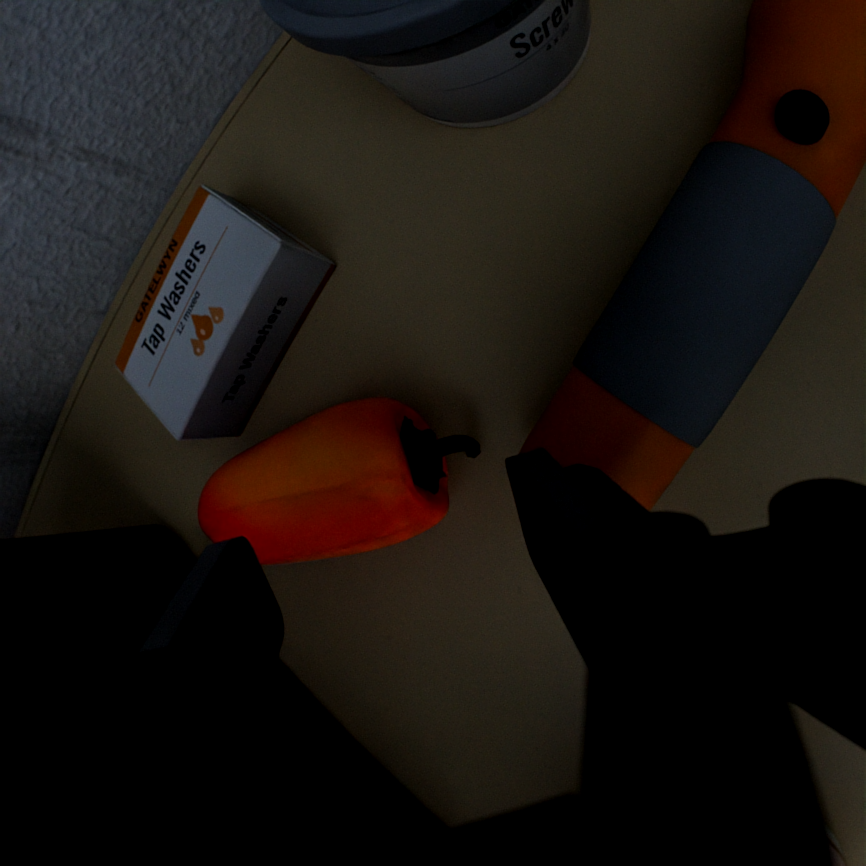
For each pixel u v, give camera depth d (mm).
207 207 159
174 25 154
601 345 112
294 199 181
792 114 85
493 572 155
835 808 113
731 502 129
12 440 229
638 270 110
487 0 90
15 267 175
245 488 141
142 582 171
